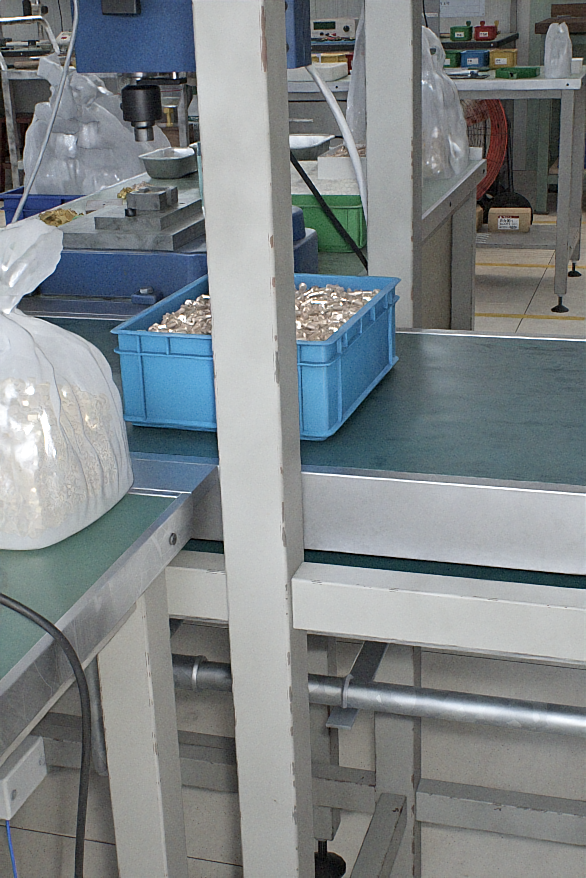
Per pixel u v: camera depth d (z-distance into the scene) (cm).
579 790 176.8
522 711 112.8
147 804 89.6
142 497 86.6
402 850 147.2
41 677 66.9
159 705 87.6
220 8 75.6
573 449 92.4
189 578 91.1
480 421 98.8
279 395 83.4
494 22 622.6
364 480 88.7
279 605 88.7
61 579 75.1
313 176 193.3
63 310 136.6
